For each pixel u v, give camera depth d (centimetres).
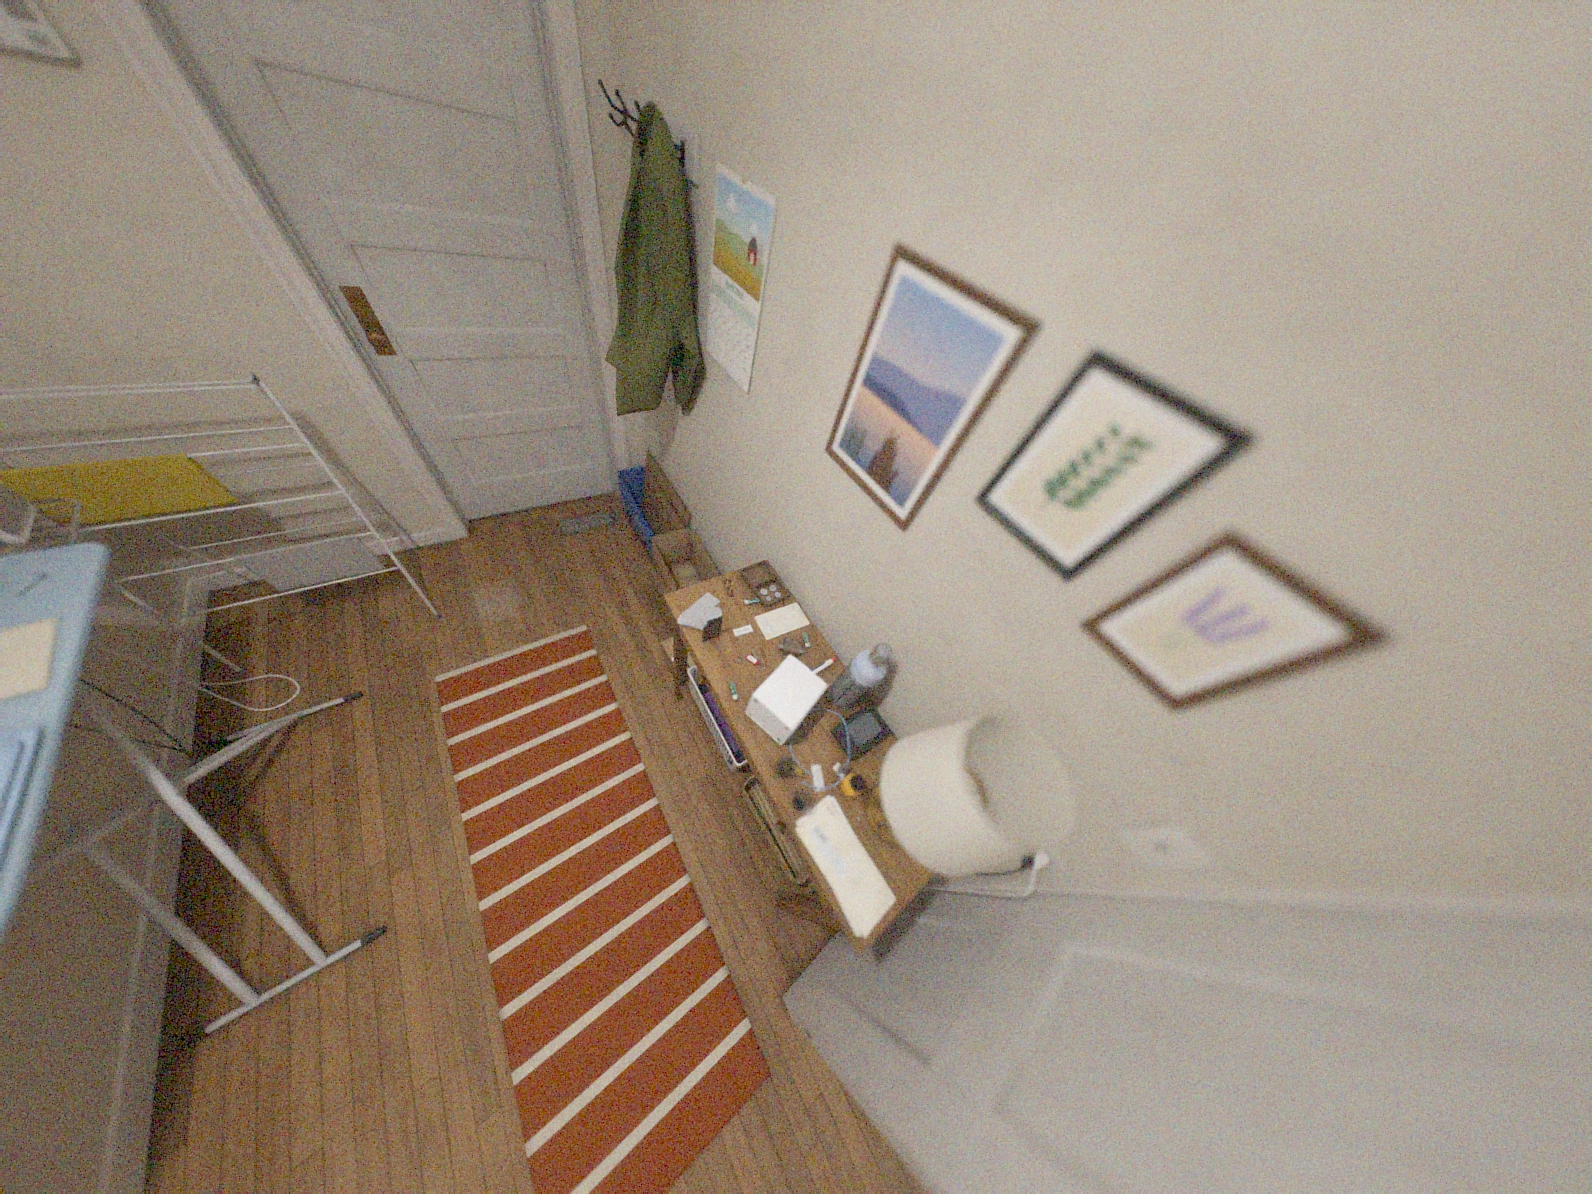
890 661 102.7
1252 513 42.5
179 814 90.9
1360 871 44.8
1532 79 26.0
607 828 144.0
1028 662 70.3
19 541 82.6
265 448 117.2
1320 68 31.6
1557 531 30.1
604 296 158.5
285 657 153.5
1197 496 45.6
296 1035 102.8
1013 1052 58.2
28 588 77.5
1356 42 30.2
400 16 100.7
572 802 146.3
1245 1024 43.7
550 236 145.2
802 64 67.9
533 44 113.5
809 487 106.6
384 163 115.5
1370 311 33.3
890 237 65.2
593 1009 117.0
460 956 117.5
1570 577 30.2
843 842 88.3
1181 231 40.1
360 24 98.4
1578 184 26.0
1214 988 48.5
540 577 200.2
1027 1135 48.8
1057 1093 50.7
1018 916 81.9
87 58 81.2
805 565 121.7
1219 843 55.3
